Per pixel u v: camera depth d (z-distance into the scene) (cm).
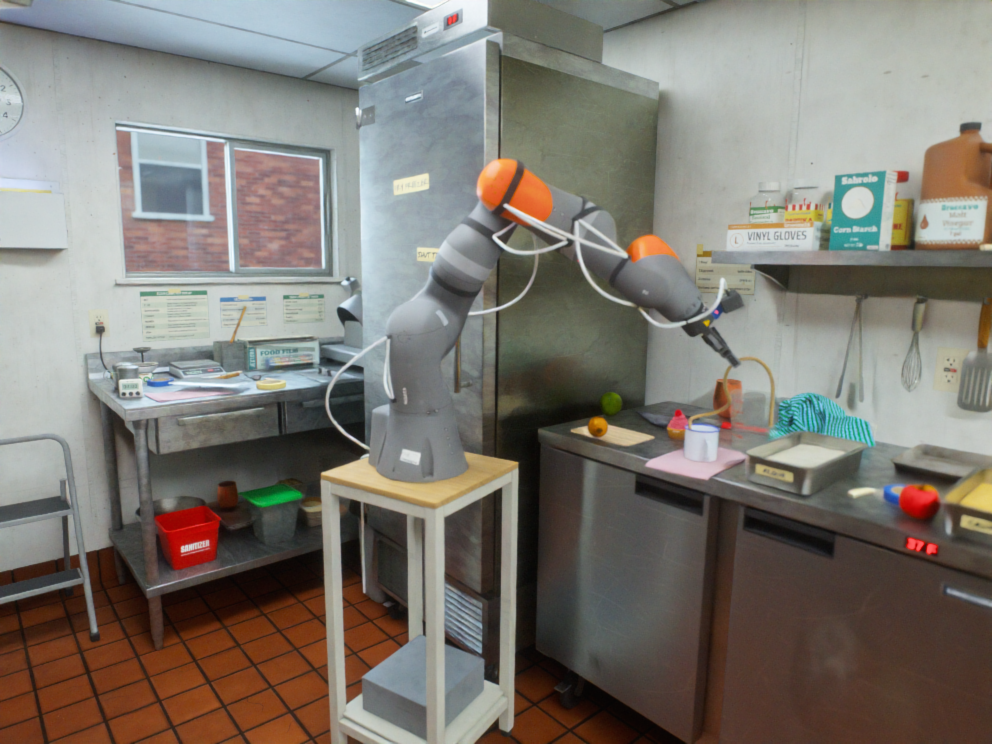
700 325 148.7
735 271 209.2
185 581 229.3
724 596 154.3
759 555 140.5
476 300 183.8
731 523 151.1
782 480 137.6
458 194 185.5
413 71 196.7
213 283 291.3
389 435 164.7
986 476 133.5
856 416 185.0
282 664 221.4
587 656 183.7
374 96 214.8
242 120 290.2
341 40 251.0
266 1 212.5
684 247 222.9
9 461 249.1
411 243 206.1
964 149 143.6
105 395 233.5
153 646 230.0
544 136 188.1
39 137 242.2
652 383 238.6
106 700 200.5
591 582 179.8
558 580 190.0
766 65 195.0
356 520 285.0
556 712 199.4
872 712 124.9
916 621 117.5
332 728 176.6
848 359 185.3
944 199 147.7
